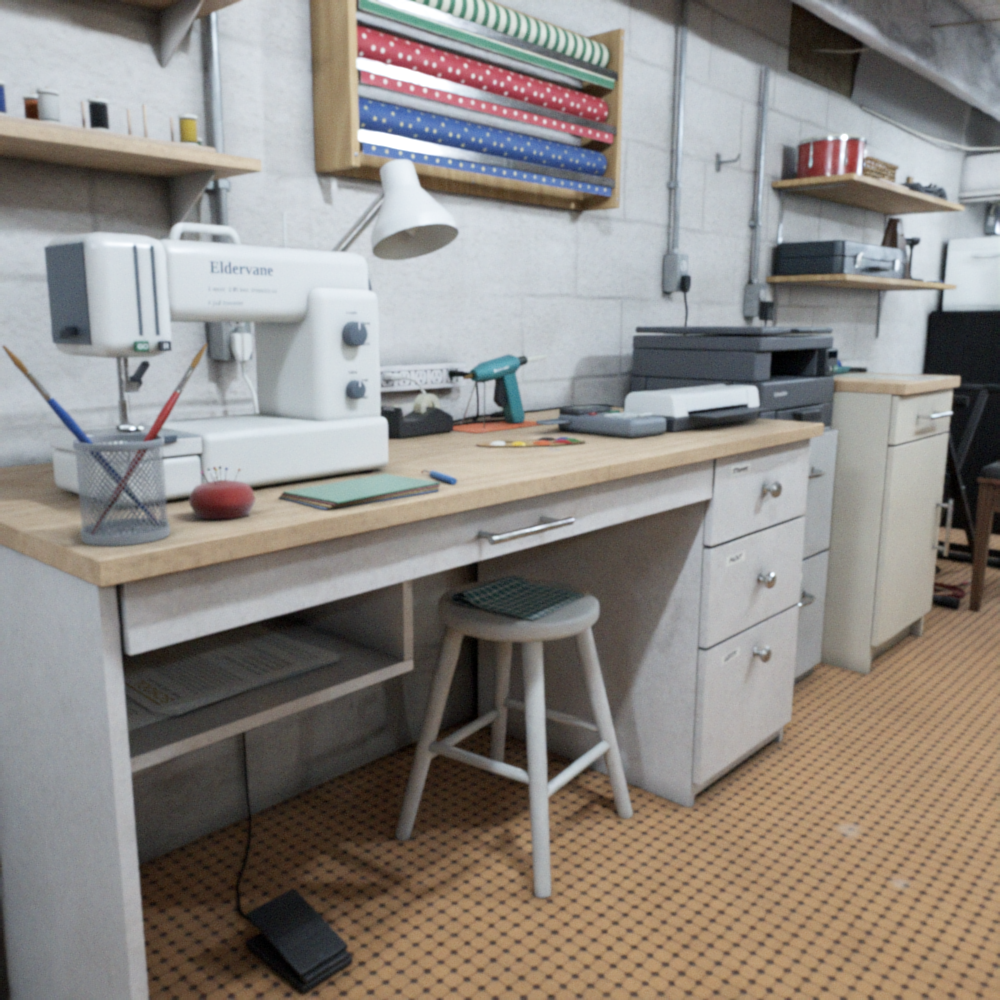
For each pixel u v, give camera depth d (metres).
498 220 2.072
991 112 3.407
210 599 0.935
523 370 2.204
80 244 0.996
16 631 1.015
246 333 1.563
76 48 1.364
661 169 2.516
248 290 1.139
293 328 1.234
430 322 1.960
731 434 1.756
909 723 2.202
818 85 3.135
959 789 1.892
